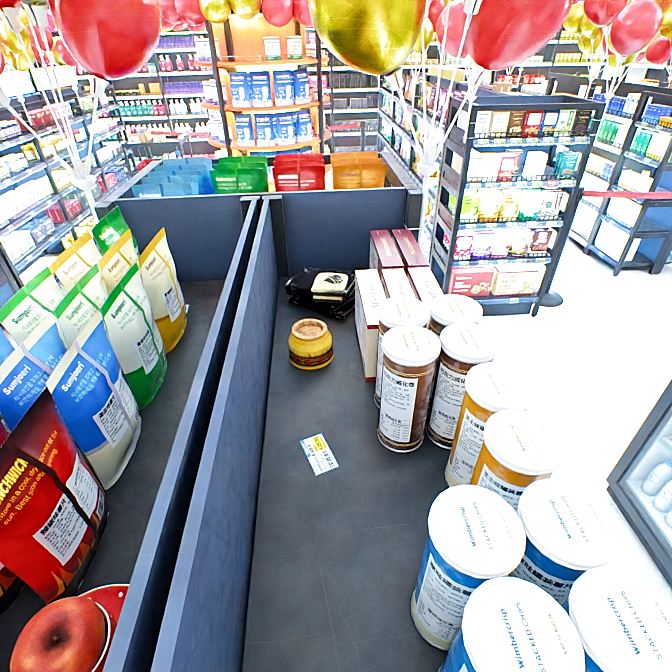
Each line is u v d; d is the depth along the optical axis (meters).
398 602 0.457
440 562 0.335
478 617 0.281
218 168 1.218
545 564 0.331
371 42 0.721
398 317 0.586
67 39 0.793
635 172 3.855
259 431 0.638
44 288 0.673
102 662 0.356
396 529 0.526
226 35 3.269
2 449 0.378
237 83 3.315
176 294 0.833
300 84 3.411
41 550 0.408
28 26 3.613
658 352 2.816
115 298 0.621
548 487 0.361
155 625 0.293
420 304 0.614
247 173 1.164
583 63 6.426
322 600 0.460
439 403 0.589
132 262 0.802
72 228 3.941
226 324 0.580
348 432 0.658
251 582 0.477
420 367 0.520
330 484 0.581
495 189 2.731
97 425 0.532
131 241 0.829
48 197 3.618
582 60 6.510
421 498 0.560
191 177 1.112
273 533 0.524
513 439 0.405
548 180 2.555
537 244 2.863
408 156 3.985
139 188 1.052
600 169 3.876
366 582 0.474
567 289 3.540
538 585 0.349
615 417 2.345
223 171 1.158
